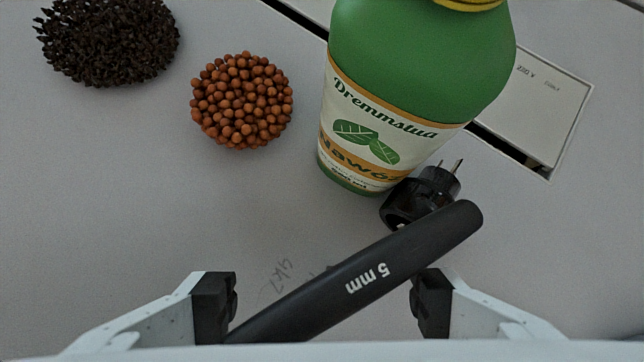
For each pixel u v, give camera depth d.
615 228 0.271
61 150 0.241
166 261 0.224
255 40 0.293
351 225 0.247
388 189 0.228
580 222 0.269
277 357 0.052
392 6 0.093
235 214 0.240
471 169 0.274
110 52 0.250
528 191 0.274
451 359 0.052
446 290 0.090
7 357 0.199
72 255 0.219
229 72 0.243
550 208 0.271
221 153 0.254
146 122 0.256
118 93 0.261
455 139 0.282
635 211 0.278
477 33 0.090
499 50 0.096
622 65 0.331
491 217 0.262
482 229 0.258
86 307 0.210
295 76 0.285
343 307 0.086
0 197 0.227
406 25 0.093
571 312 0.244
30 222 0.223
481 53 0.094
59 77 0.260
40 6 0.278
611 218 0.274
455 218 0.099
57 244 0.221
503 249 0.254
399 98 0.113
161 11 0.275
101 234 0.225
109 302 0.212
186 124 0.259
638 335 0.240
